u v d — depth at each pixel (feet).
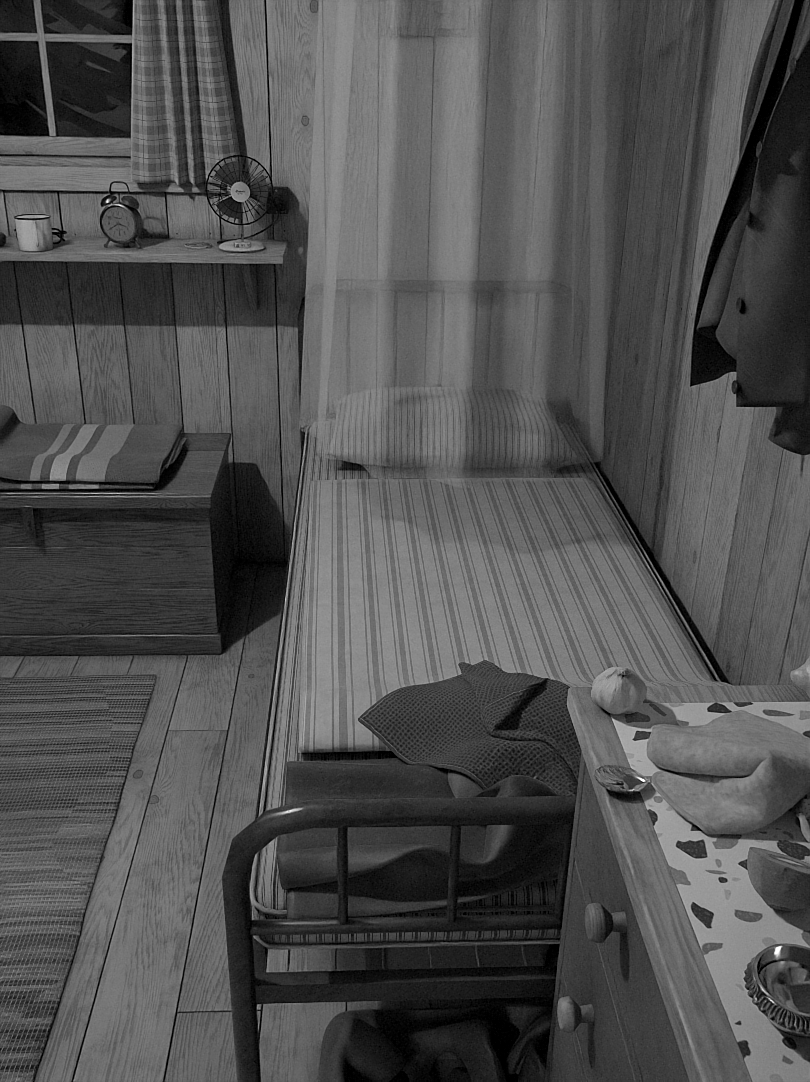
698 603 6.621
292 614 6.324
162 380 9.719
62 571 8.565
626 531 7.510
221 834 6.907
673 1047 2.513
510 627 6.123
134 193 8.997
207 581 8.665
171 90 8.414
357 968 5.690
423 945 4.304
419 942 4.307
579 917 3.561
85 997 5.707
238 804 7.184
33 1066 5.295
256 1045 4.323
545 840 4.320
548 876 4.207
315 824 3.805
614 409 8.740
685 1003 2.308
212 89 8.439
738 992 2.335
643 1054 2.775
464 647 5.909
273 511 10.345
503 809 3.834
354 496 7.869
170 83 8.384
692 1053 2.198
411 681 5.532
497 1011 5.598
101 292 9.347
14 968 5.853
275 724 5.389
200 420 9.904
